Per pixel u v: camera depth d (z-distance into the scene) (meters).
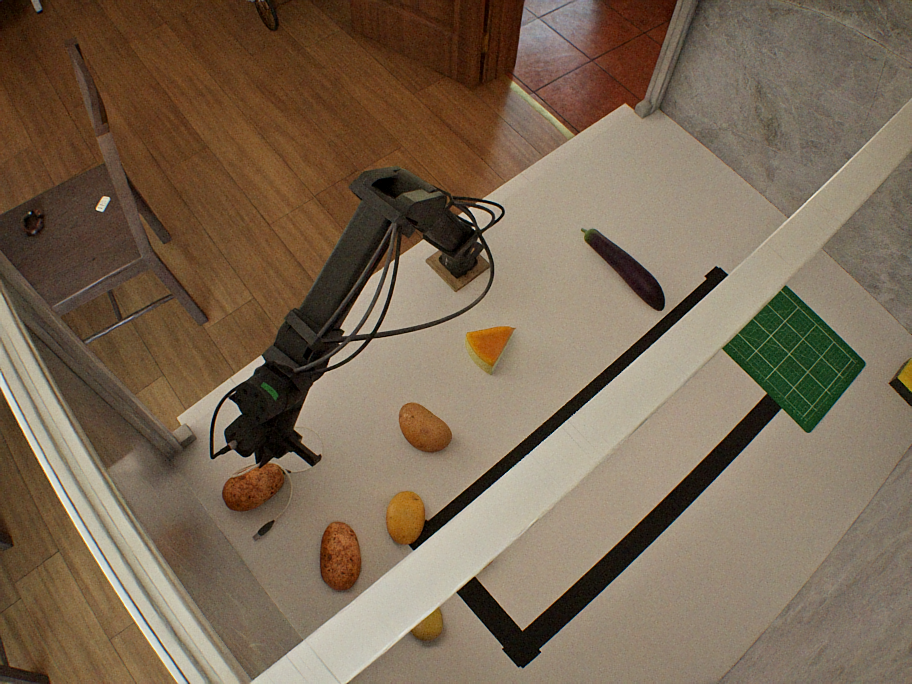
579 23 2.949
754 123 1.368
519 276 1.359
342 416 1.229
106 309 2.281
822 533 1.166
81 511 0.454
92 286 1.812
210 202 2.476
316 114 2.664
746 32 1.238
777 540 1.160
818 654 0.825
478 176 2.561
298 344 0.956
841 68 1.120
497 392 1.258
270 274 2.358
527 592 1.115
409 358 1.279
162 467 1.015
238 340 2.252
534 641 1.082
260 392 0.935
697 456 1.221
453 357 1.283
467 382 1.264
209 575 0.756
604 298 1.347
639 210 1.438
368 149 2.597
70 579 1.901
